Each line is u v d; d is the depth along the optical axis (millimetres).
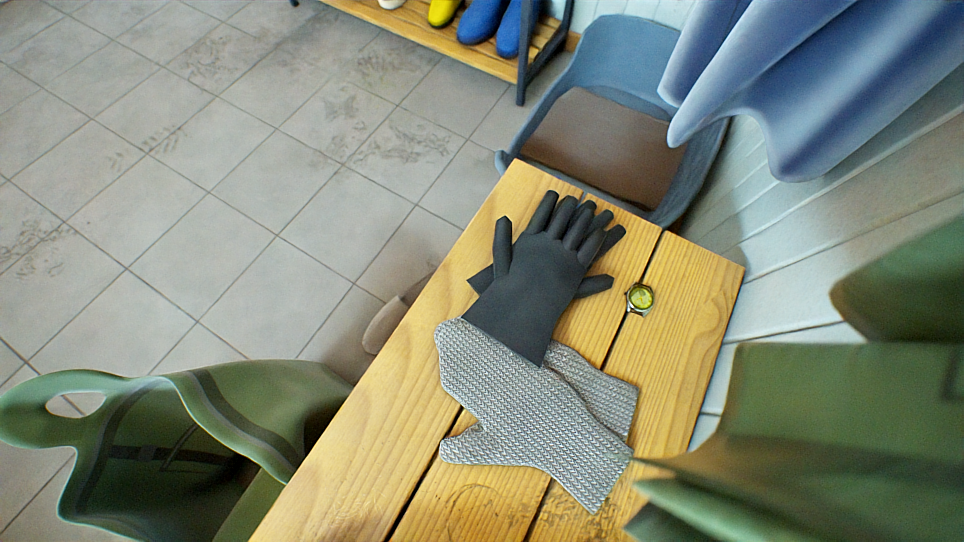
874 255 277
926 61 268
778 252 408
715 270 449
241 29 1310
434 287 440
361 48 1267
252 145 1093
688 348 410
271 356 840
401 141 1098
